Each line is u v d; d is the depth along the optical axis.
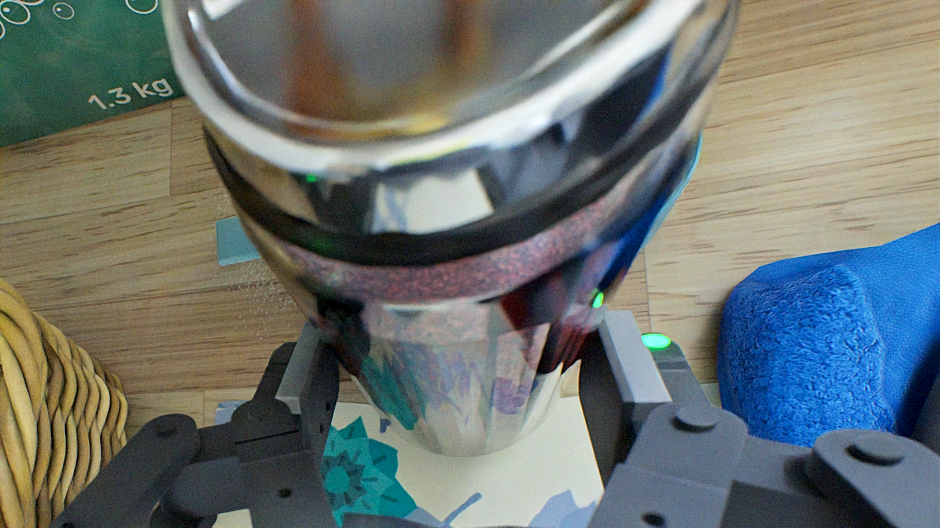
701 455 0.098
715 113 0.205
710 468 0.096
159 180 0.274
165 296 0.264
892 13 0.194
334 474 0.226
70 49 0.246
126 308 0.270
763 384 0.174
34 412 0.177
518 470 0.206
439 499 0.212
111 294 0.273
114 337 0.269
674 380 0.121
